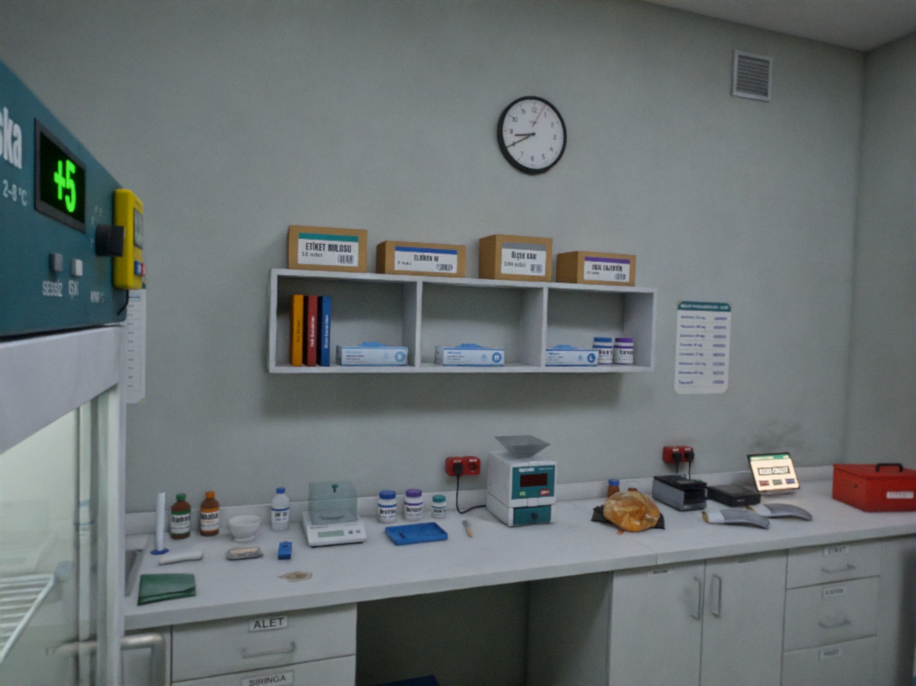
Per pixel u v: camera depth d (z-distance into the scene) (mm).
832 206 3093
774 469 2836
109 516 795
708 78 2814
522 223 2549
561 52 2569
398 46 2347
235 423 2221
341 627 1759
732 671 2235
